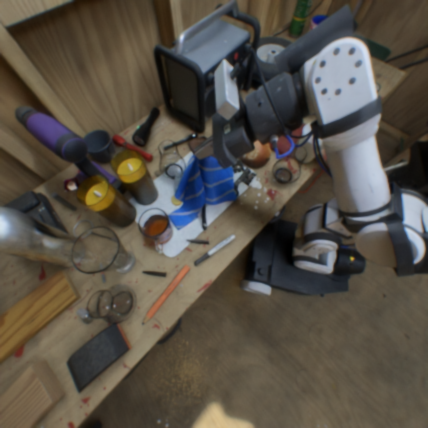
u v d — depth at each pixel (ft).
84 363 1.276
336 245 2.476
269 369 3.764
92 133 1.948
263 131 1.018
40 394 1.215
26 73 1.387
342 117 0.799
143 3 1.838
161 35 2.109
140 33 1.982
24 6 1.194
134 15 1.849
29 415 1.176
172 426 3.458
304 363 3.795
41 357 1.395
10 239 1.071
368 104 0.756
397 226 0.871
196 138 2.162
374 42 4.804
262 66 2.284
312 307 4.179
